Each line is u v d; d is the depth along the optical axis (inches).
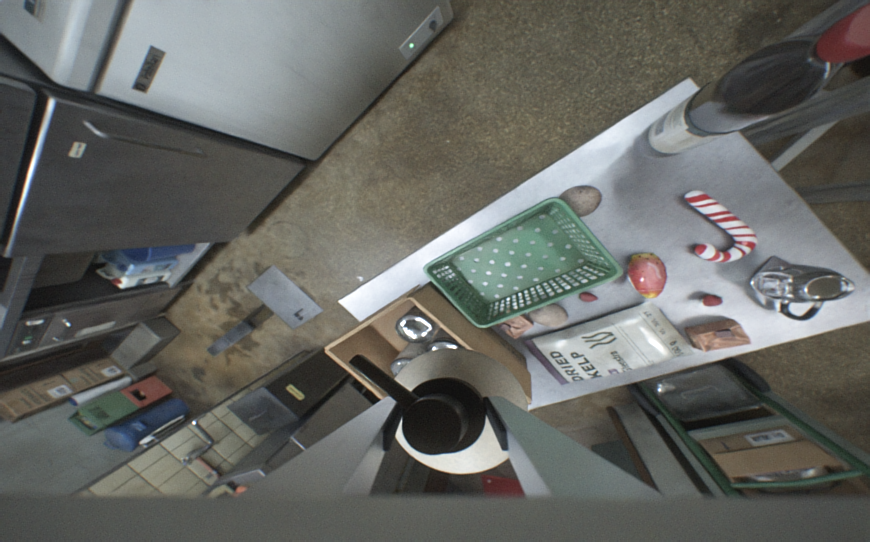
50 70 21.65
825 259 15.02
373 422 3.11
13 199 28.55
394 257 55.89
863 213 35.06
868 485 46.72
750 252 15.81
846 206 35.25
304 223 58.89
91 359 86.93
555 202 14.36
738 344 16.88
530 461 2.18
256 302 71.87
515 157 43.50
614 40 35.59
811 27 22.41
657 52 34.91
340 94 39.52
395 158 48.68
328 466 2.13
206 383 92.98
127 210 36.71
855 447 32.03
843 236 36.35
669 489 37.14
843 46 6.51
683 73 34.95
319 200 55.88
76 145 26.17
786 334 16.78
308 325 69.67
